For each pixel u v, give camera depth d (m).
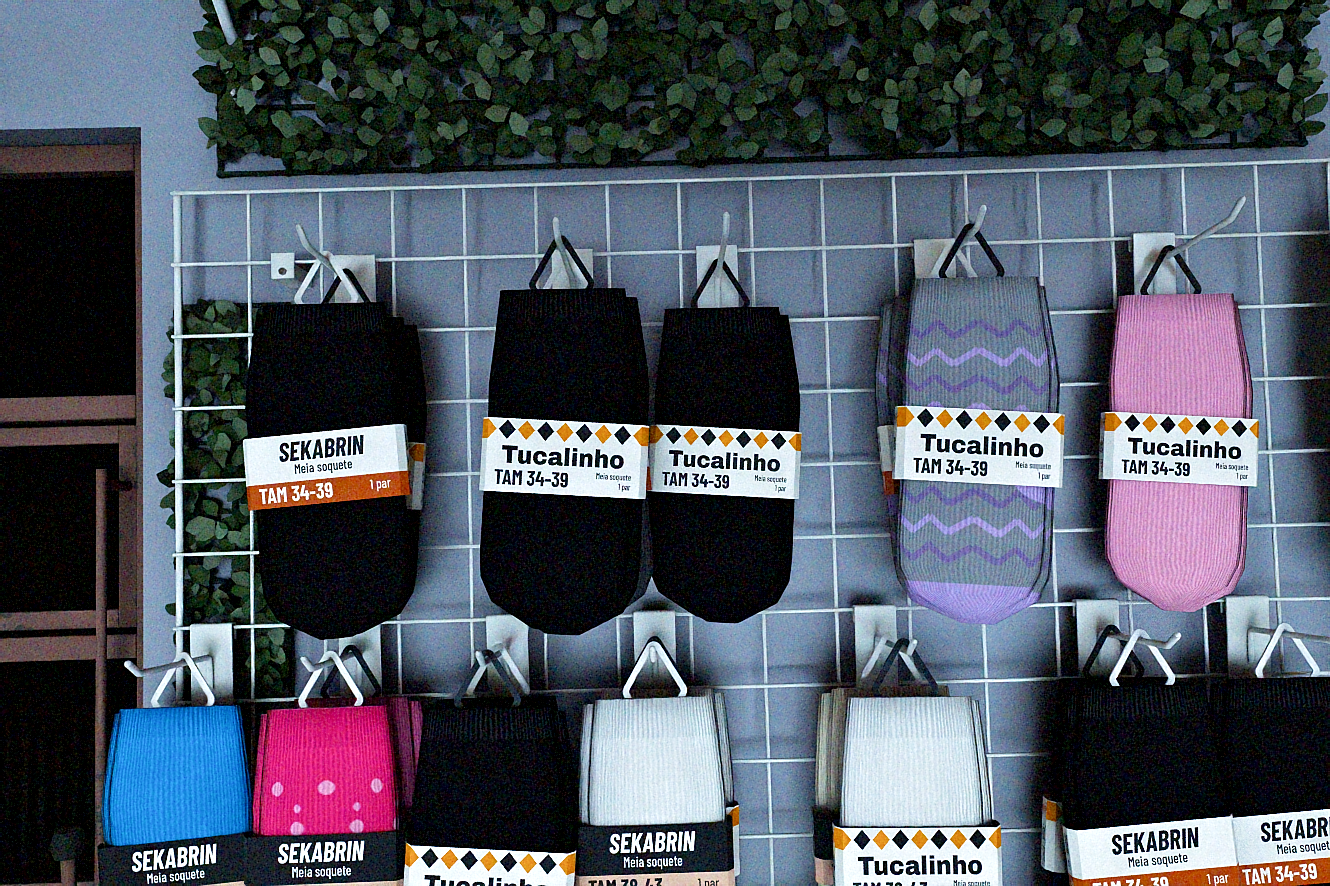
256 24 0.675
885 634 0.601
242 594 0.663
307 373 0.584
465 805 0.555
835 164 0.687
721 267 0.623
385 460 0.580
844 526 0.676
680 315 0.624
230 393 0.669
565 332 0.567
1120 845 0.569
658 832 0.570
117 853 0.589
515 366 0.567
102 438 0.718
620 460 0.561
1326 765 0.590
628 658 0.672
